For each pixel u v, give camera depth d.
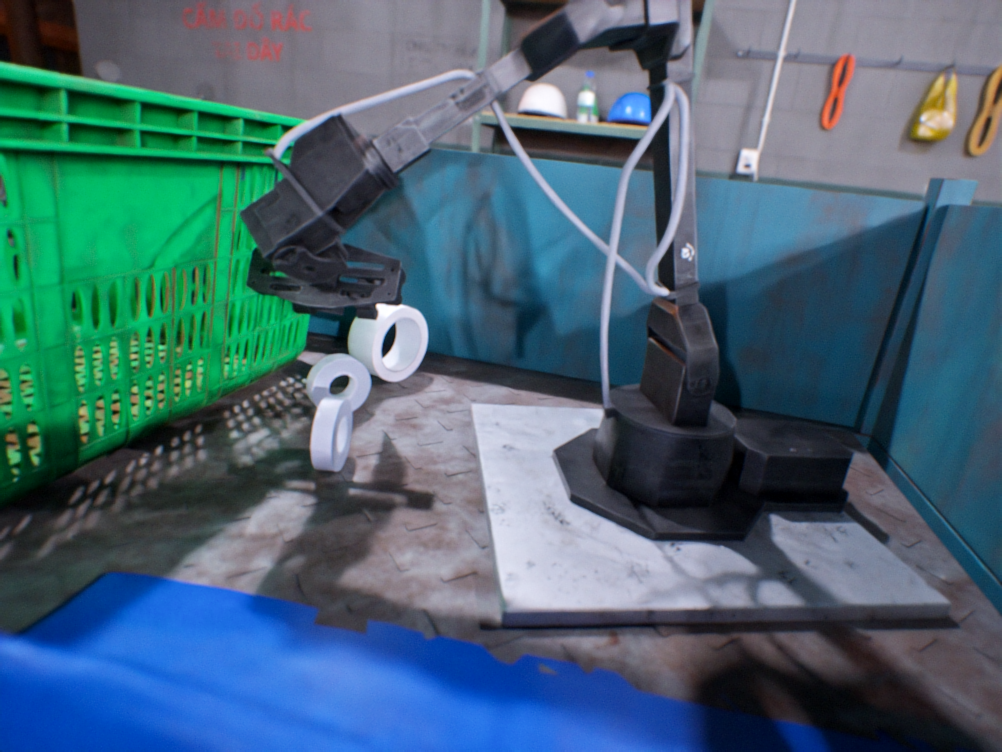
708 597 0.429
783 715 0.357
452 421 0.710
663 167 0.481
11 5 6.017
